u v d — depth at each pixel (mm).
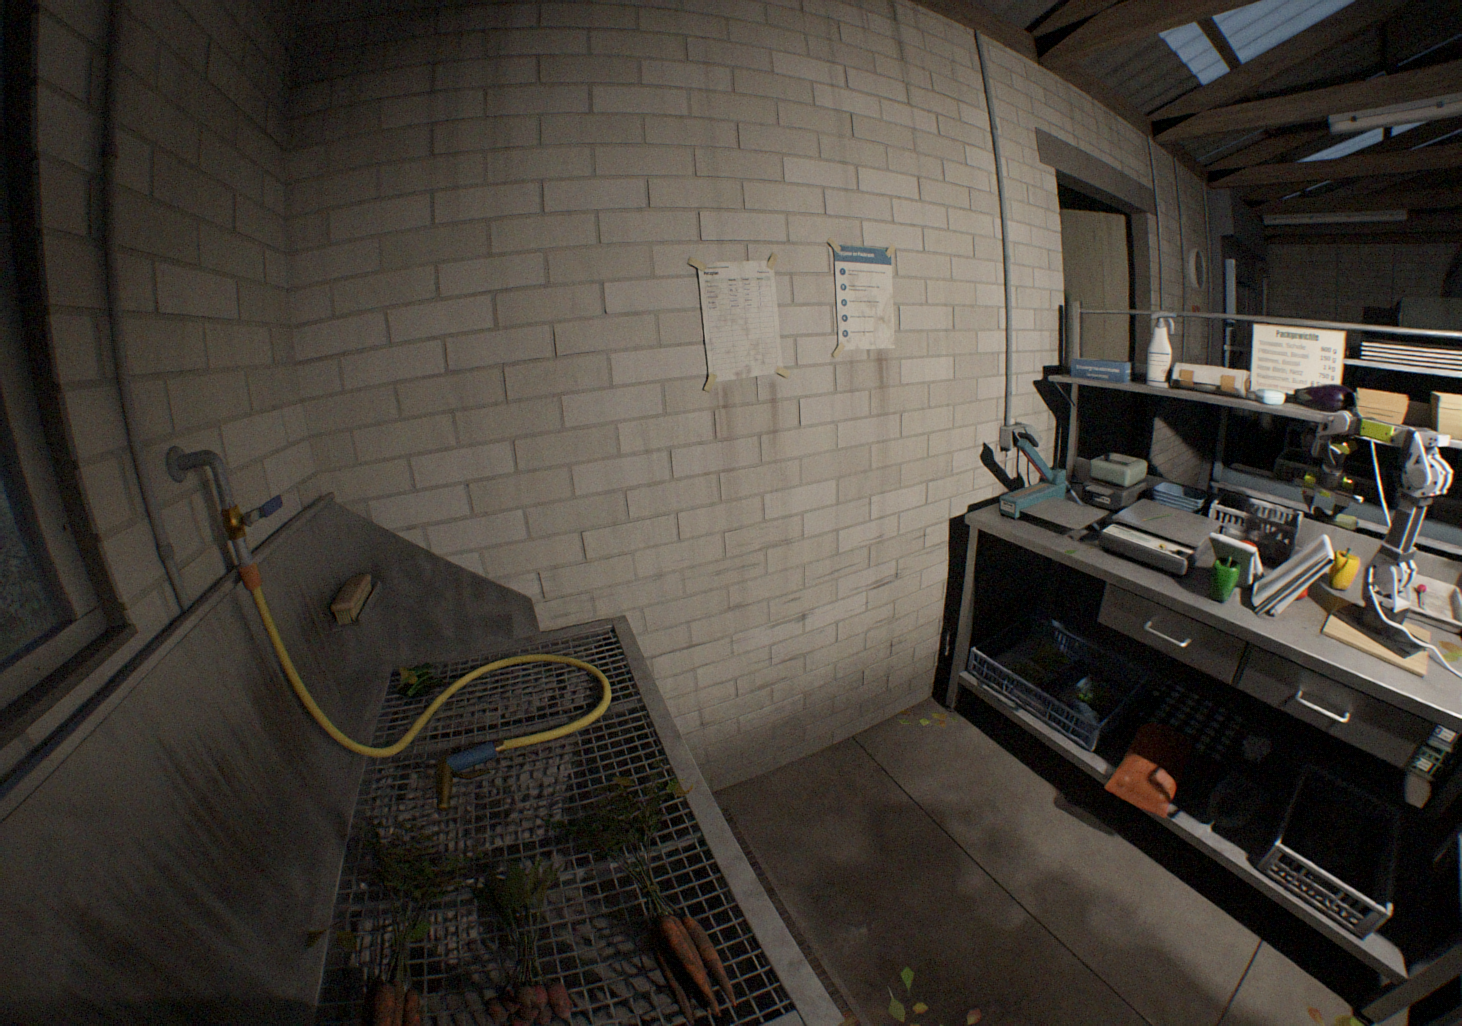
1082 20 1229
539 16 873
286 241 783
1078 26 1257
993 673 1616
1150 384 1312
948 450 1626
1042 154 1568
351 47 720
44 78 159
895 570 1645
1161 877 840
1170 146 2080
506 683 1037
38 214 190
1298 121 1182
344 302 873
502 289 1012
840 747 1714
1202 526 1061
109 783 190
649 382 1190
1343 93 933
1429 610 498
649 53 996
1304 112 1128
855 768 1601
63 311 235
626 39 965
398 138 833
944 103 1348
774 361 1296
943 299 1490
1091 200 2379
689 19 1004
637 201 1079
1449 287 1632
